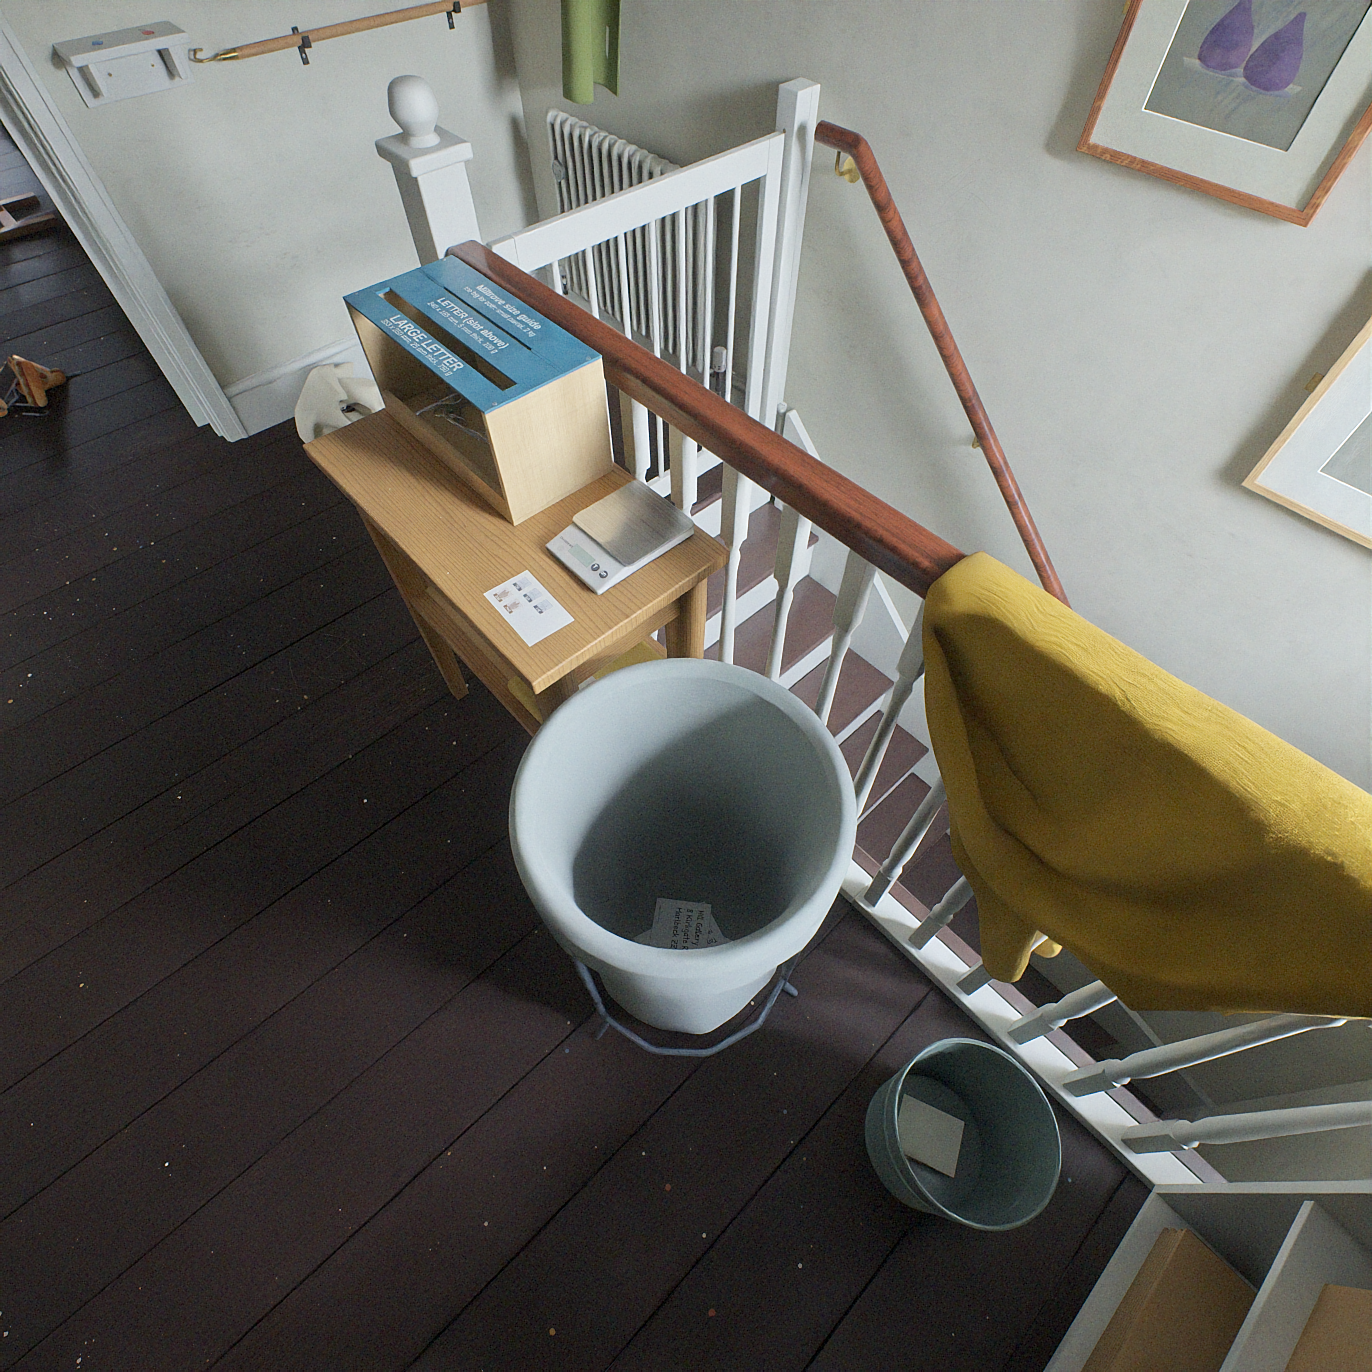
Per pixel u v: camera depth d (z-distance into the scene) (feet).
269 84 6.487
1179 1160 4.312
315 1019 4.736
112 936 5.034
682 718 3.541
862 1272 4.012
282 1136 4.369
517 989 4.842
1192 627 5.619
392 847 5.402
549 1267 4.022
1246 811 2.247
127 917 5.108
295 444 8.059
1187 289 4.429
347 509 7.466
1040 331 5.222
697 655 4.392
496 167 8.247
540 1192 4.215
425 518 3.804
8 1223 4.129
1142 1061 3.662
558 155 7.538
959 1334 3.867
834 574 8.395
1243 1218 3.403
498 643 3.338
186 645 6.468
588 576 3.510
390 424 4.251
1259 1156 7.347
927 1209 3.737
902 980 4.877
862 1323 3.892
